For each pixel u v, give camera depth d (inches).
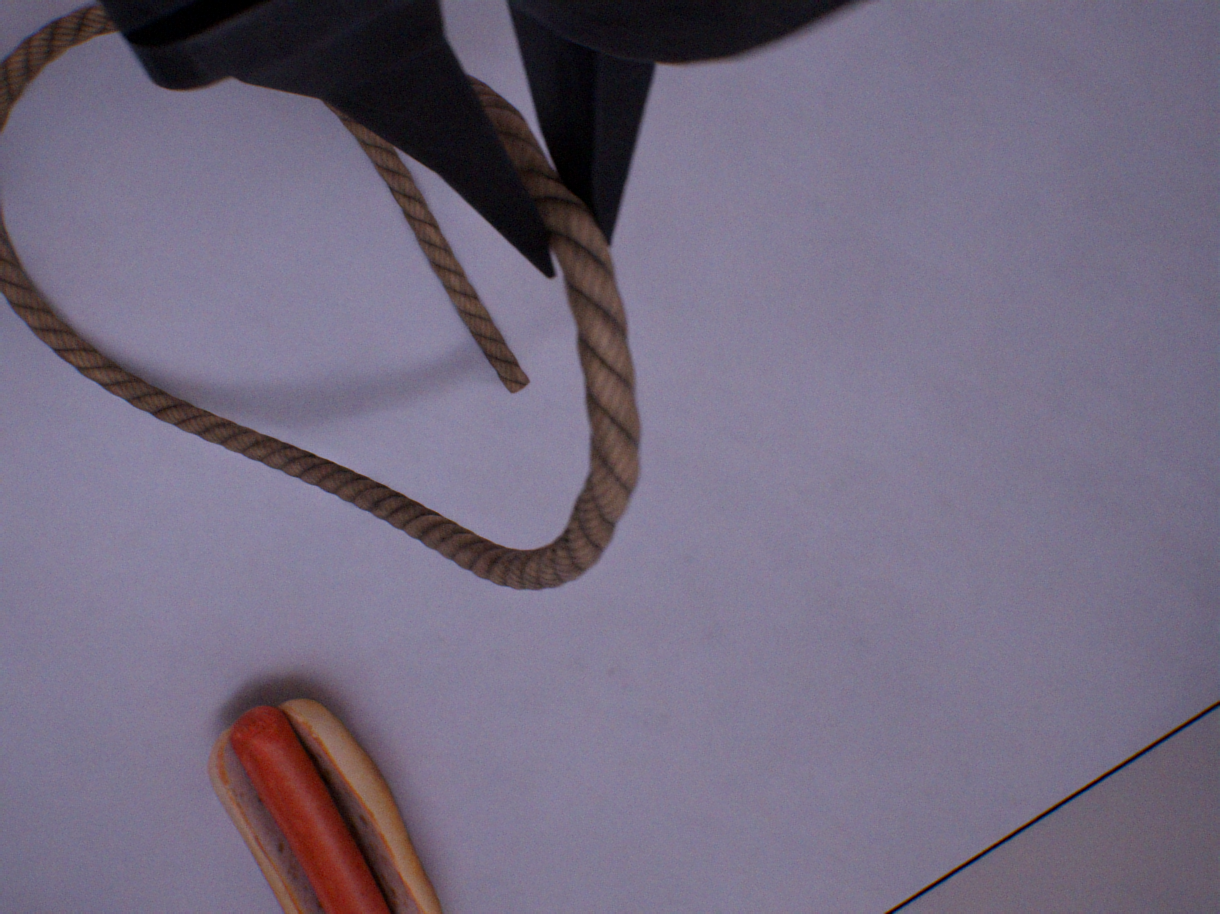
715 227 15.19
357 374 14.30
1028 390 17.14
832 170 15.48
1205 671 19.38
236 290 13.68
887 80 15.42
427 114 5.33
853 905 18.37
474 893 16.39
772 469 16.23
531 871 16.57
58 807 14.45
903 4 15.24
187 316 13.59
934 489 17.06
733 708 16.92
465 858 16.22
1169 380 17.83
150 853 14.92
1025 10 15.76
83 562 13.88
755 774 17.29
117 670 14.28
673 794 16.96
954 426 16.92
